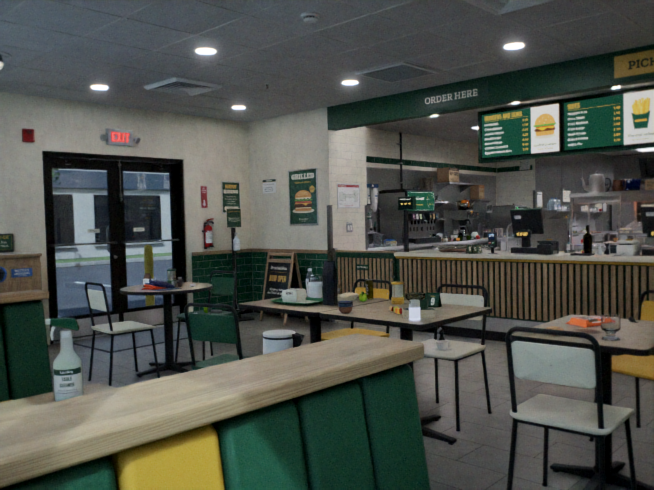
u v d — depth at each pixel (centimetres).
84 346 680.5
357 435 115.3
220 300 866.2
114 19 436.5
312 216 819.6
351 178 829.1
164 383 101.9
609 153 1497.7
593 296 579.9
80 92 671.3
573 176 1372.1
